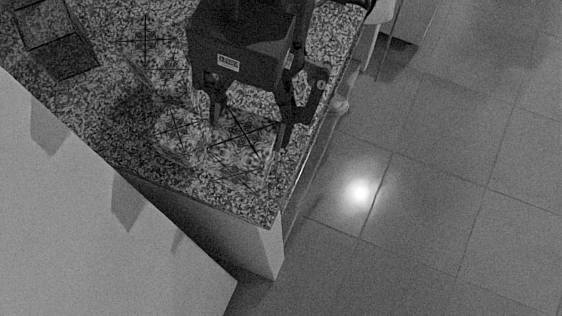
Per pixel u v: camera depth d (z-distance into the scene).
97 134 0.630
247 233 0.787
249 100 0.646
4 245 0.309
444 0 1.726
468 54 1.674
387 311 1.455
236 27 0.261
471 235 1.517
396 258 1.495
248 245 0.923
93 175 0.380
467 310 1.460
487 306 1.464
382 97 1.629
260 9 0.270
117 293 0.526
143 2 0.680
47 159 0.316
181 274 0.751
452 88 1.641
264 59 0.260
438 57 1.669
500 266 1.495
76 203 0.372
